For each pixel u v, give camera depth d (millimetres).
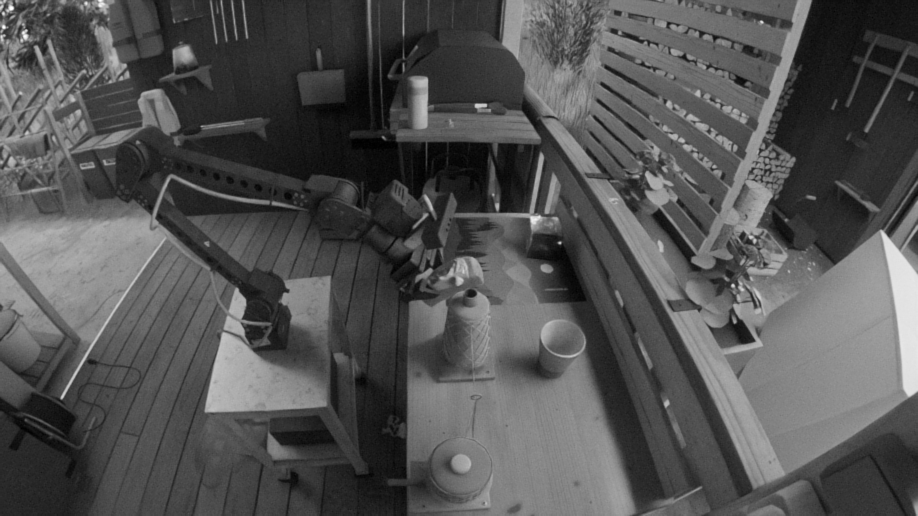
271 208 2180
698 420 430
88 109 2086
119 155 434
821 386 720
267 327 728
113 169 2151
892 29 1339
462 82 1150
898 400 442
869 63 1564
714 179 1507
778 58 1024
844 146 1957
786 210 2664
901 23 1263
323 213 555
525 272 840
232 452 1053
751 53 2219
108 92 2050
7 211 2116
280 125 1834
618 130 2443
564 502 453
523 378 625
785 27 949
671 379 508
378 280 1802
